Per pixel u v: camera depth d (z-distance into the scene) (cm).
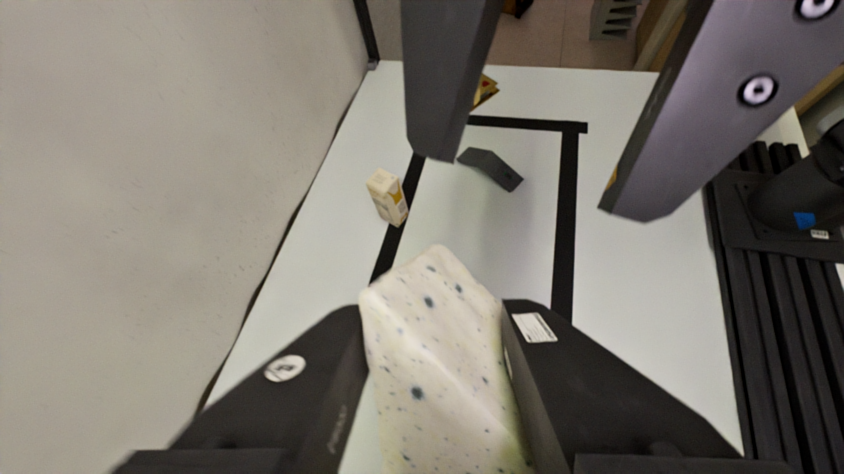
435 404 10.8
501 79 64.8
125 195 30.0
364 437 39.1
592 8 192.7
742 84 8.3
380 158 59.5
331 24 56.4
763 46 8.0
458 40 10.6
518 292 44.6
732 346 37.4
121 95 28.9
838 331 35.2
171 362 38.0
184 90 34.0
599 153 53.3
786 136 50.3
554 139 55.9
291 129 50.9
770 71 8.1
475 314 13.7
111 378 32.3
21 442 26.3
